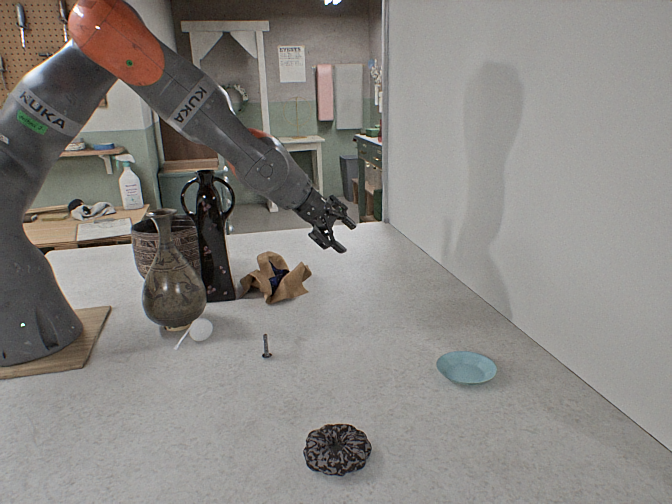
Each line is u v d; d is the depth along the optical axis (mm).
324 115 5591
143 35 964
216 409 931
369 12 5475
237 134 1065
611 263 880
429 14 1504
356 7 5444
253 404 943
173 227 1598
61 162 2556
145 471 788
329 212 1246
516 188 1145
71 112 1014
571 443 820
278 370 1051
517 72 1096
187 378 1032
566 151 965
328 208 1255
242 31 5032
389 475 765
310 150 5828
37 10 2313
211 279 1369
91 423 904
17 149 1058
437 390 968
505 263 1224
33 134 1006
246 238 1946
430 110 1568
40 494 750
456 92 1385
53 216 2421
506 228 1204
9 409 951
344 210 1300
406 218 1882
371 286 1461
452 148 1444
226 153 1075
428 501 716
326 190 6022
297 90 5585
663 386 798
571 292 993
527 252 1128
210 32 4973
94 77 1048
